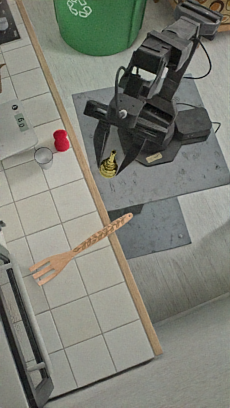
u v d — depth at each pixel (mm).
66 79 2112
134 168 1103
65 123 1013
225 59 2203
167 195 1081
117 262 906
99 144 633
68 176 967
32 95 1038
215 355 659
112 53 2149
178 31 650
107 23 1887
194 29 695
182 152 1125
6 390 579
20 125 987
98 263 902
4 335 607
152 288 1773
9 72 1060
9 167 970
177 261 1817
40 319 857
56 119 1018
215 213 1898
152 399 540
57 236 919
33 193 950
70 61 2152
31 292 875
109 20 1867
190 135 1106
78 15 1854
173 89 941
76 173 971
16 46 1090
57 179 964
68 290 880
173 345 962
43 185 957
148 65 576
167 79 930
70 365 830
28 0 2296
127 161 639
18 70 1063
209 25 728
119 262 904
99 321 861
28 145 970
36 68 1068
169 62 624
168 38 597
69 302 873
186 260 1820
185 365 678
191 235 1859
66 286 883
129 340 850
